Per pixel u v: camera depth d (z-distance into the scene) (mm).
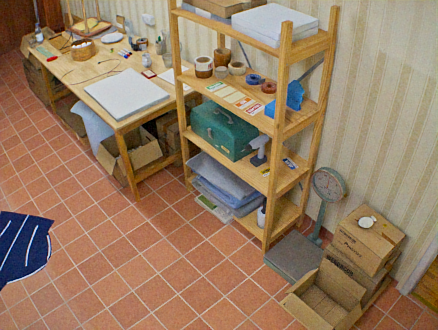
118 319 2172
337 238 1971
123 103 2359
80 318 2161
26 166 3136
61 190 2930
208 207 2776
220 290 2328
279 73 1594
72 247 2544
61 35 3256
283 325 2150
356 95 1849
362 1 1535
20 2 4594
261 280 2375
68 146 3314
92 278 2373
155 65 2759
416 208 1882
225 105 2011
